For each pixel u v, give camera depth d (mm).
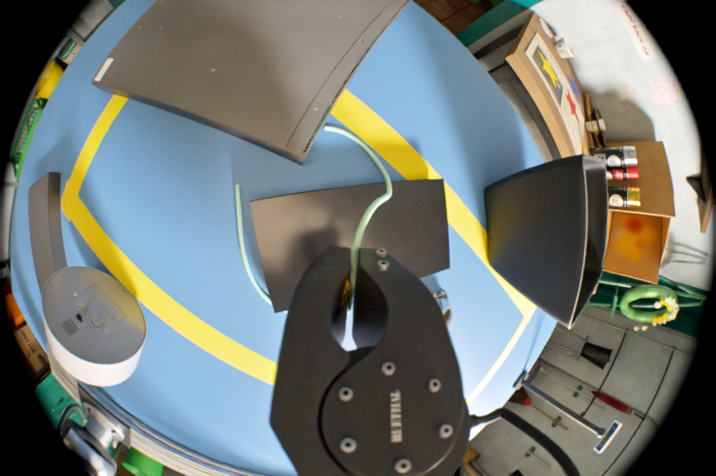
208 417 201
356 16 167
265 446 234
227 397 209
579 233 134
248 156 191
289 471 257
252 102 156
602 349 945
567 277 152
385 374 60
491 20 471
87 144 107
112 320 110
